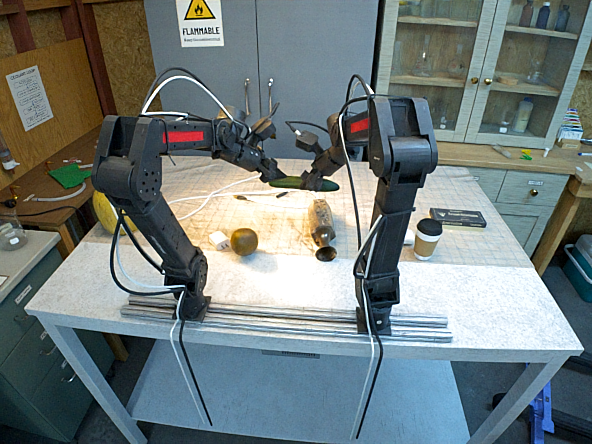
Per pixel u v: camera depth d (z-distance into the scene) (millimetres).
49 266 1090
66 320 778
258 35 1276
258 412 1214
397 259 607
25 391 979
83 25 1714
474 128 1541
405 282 836
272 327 710
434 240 847
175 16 1260
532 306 762
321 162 835
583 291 1912
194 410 1215
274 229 1016
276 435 1146
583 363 1474
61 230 1164
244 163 785
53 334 825
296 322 714
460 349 683
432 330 692
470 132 1554
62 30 1689
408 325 729
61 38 1692
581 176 1374
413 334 686
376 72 1490
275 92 1400
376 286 638
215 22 1261
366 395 1266
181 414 1201
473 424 1367
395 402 1240
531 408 1345
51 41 1624
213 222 1046
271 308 750
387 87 1484
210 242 959
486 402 1444
